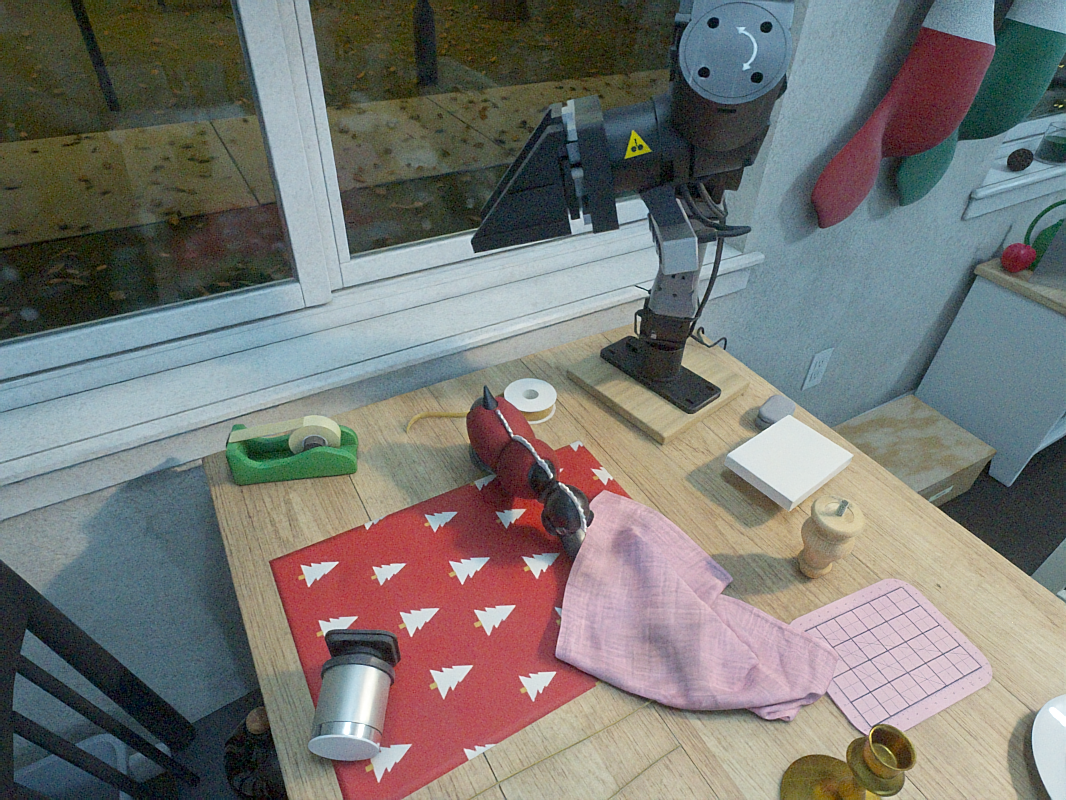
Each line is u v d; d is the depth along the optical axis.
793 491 0.774
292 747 0.575
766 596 0.714
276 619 0.671
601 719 0.604
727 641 0.643
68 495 0.815
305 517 0.776
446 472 0.841
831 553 0.682
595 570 0.720
